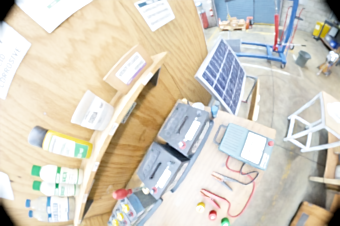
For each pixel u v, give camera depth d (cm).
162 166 30.7
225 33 231.5
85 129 25.2
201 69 45.1
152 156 34.4
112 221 23.4
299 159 37.2
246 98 113.4
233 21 185.2
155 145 36.8
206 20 287.6
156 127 59.1
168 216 30.8
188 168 40.3
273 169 56.1
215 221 21.1
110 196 42.1
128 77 21.8
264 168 19.7
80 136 23.9
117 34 21.8
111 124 20.5
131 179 53.4
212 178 33.0
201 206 26.0
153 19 27.8
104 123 20.6
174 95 62.3
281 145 60.8
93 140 24.4
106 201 39.6
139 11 21.9
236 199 22.9
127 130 41.7
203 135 40.6
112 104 27.5
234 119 40.1
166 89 53.8
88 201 27.0
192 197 32.2
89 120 16.9
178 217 28.8
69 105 18.6
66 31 9.2
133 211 23.6
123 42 25.0
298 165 35.4
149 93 44.9
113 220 22.3
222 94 53.4
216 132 38.3
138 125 46.4
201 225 22.4
